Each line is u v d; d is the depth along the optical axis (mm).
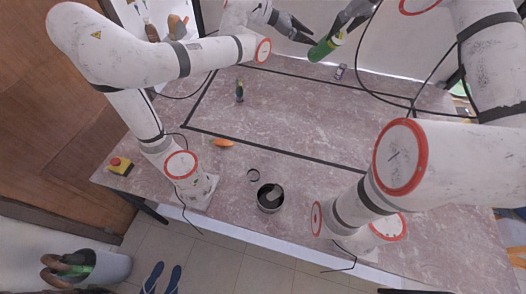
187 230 1627
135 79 386
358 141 1057
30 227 931
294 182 919
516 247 1288
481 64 342
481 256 774
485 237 813
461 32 381
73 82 961
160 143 695
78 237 1188
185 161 699
